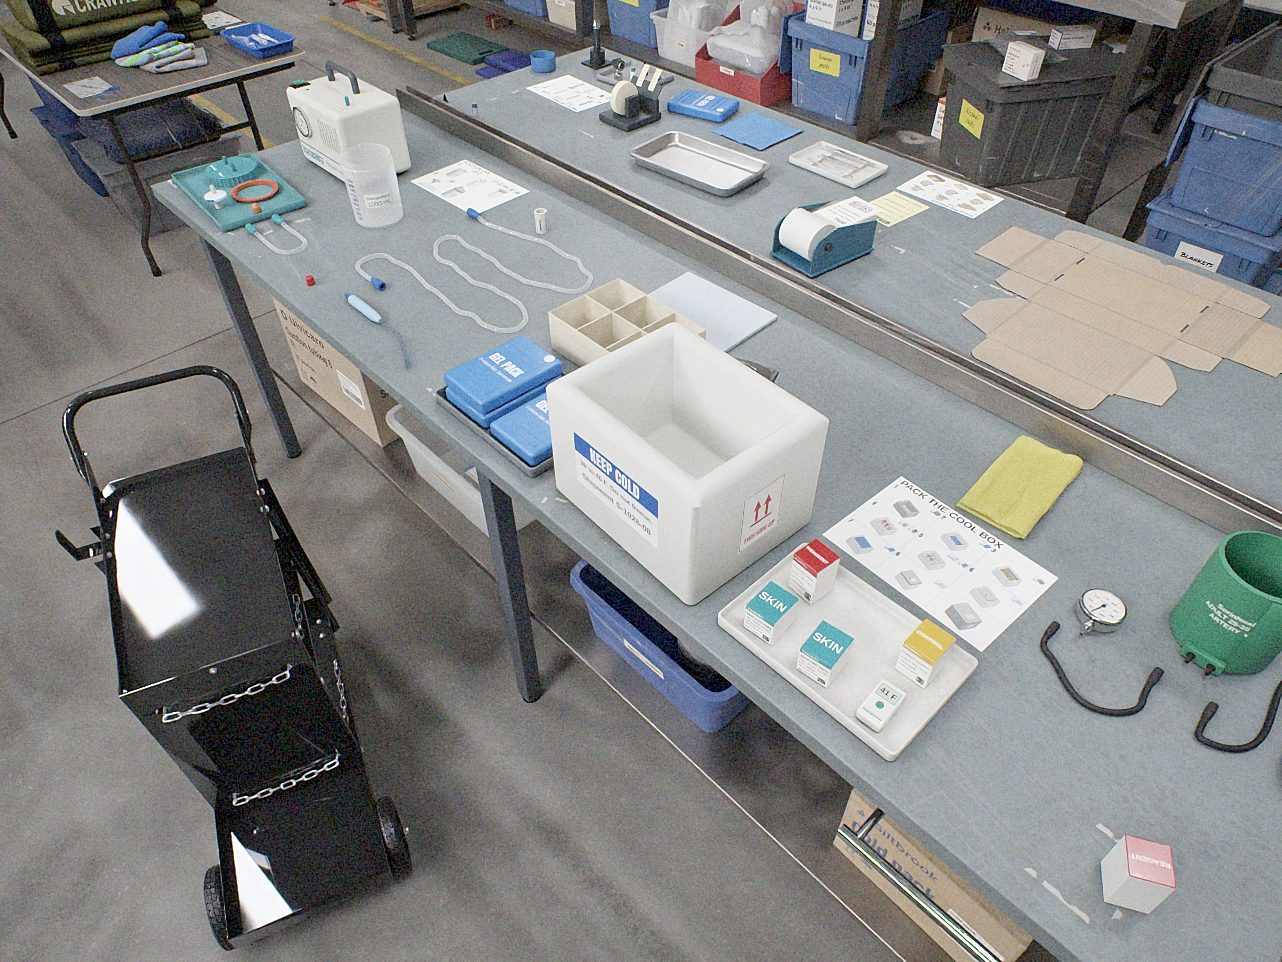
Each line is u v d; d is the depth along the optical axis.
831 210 1.751
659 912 1.672
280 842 1.676
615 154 2.119
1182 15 2.368
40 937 1.642
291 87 1.970
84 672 2.062
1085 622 1.094
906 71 3.365
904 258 1.762
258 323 3.110
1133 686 1.044
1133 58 2.504
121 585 1.471
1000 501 1.248
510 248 1.795
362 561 2.308
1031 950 1.347
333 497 2.480
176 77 2.826
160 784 1.860
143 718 1.395
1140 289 1.672
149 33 2.826
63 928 1.653
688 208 1.918
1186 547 1.203
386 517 2.423
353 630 2.148
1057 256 1.761
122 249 3.489
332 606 2.201
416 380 1.477
